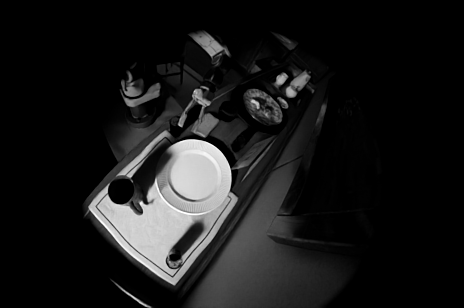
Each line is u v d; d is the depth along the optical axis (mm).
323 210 178
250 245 305
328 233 130
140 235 357
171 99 676
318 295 110
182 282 372
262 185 540
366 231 91
